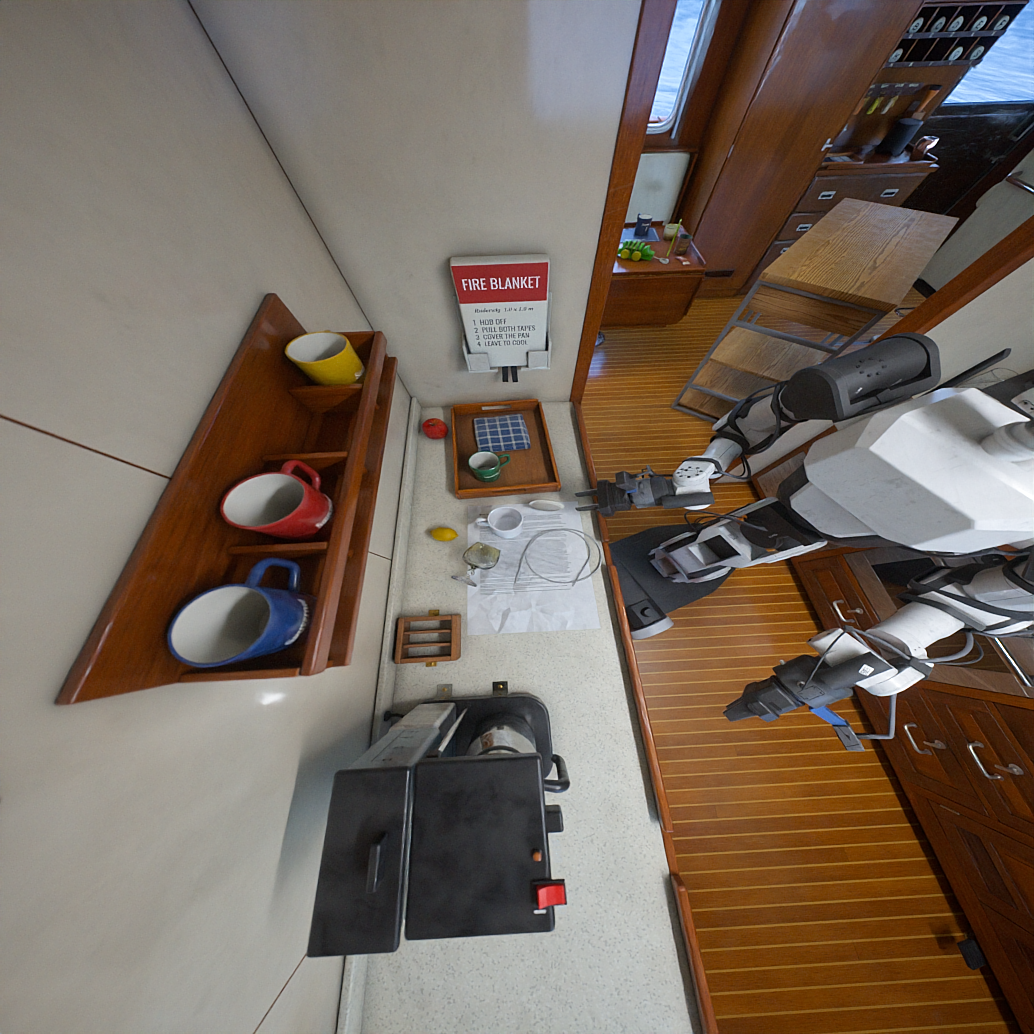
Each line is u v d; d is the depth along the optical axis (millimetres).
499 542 873
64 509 235
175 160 340
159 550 281
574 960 528
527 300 706
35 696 214
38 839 210
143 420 290
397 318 778
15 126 227
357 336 520
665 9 389
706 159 2151
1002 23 1694
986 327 894
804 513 626
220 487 343
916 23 1680
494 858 354
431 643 720
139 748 267
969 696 1007
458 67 426
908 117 2082
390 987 517
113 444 267
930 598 623
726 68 1888
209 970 305
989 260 742
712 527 905
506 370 913
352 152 498
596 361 2488
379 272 673
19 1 235
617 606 762
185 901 291
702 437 2125
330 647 349
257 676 287
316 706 483
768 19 1599
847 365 496
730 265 2586
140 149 307
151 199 313
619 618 751
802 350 1837
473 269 637
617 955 529
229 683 350
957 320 866
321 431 493
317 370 446
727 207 2204
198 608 292
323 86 436
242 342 400
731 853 1199
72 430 243
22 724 208
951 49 1784
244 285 417
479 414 1083
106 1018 234
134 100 306
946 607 593
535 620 777
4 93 224
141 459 286
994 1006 1028
